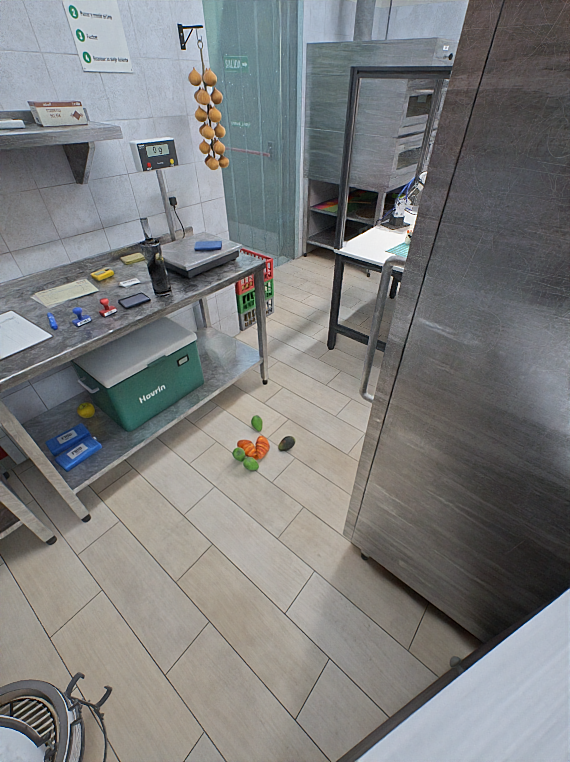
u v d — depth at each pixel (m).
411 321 0.733
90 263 1.690
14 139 1.157
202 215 2.096
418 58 2.479
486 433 0.755
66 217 1.562
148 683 1.211
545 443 0.683
